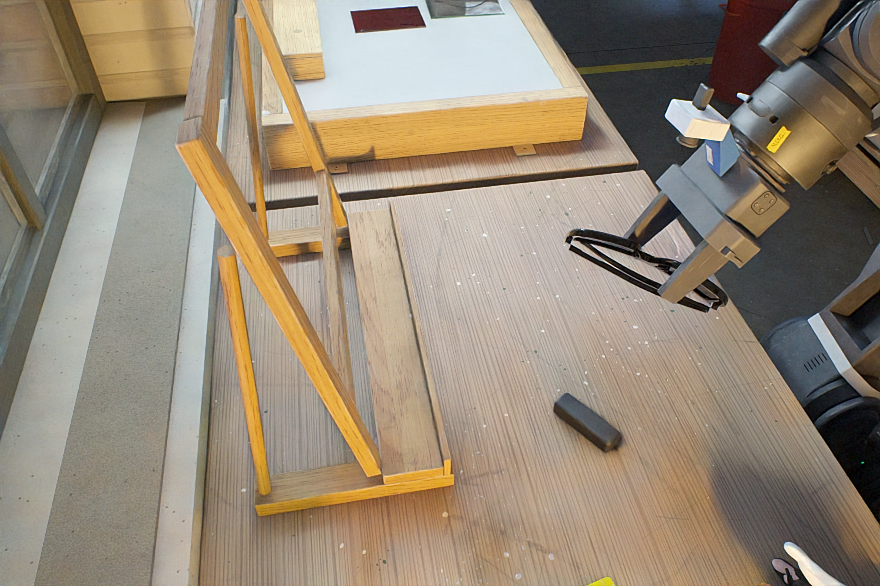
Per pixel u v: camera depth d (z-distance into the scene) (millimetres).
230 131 1076
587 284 836
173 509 595
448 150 1031
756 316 1980
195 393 684
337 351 601
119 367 697
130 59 1021
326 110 977
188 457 632
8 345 665
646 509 628
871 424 1037
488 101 996
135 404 665
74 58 967
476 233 903
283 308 451
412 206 943
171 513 592
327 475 629
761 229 574
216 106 406
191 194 901
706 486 645
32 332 718
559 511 627
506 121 1014
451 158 1025
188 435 649
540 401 713
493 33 1157
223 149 1014
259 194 810
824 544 604
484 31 1162
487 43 1131
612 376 737
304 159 997
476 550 600
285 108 982
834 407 1021
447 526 616
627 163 1021
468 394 719
